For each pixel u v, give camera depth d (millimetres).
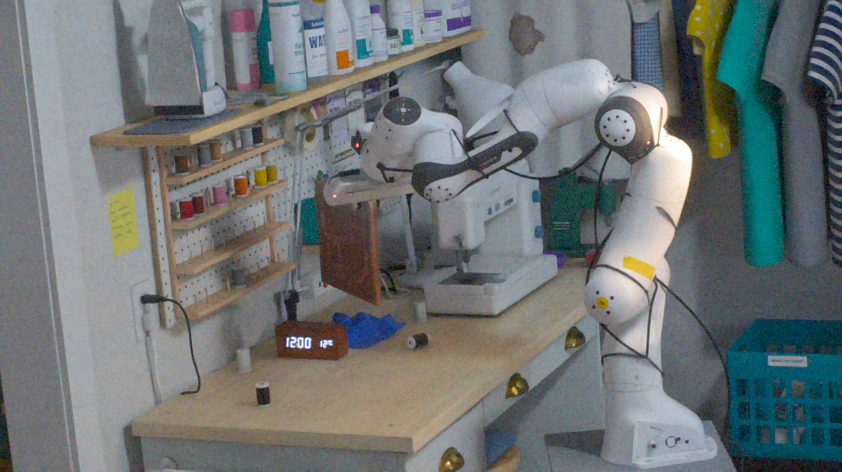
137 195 3994
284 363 4267
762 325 5471
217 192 4169
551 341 4380
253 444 3854
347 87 4808
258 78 4290
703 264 5544
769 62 4725
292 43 4187
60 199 3714
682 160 3715
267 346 4414
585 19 5063
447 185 3824
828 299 5428
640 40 5102
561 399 4814
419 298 4733
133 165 3978
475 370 4102
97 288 3864
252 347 4440
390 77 4956
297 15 4187
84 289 3823
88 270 3834
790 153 4846
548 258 4788
